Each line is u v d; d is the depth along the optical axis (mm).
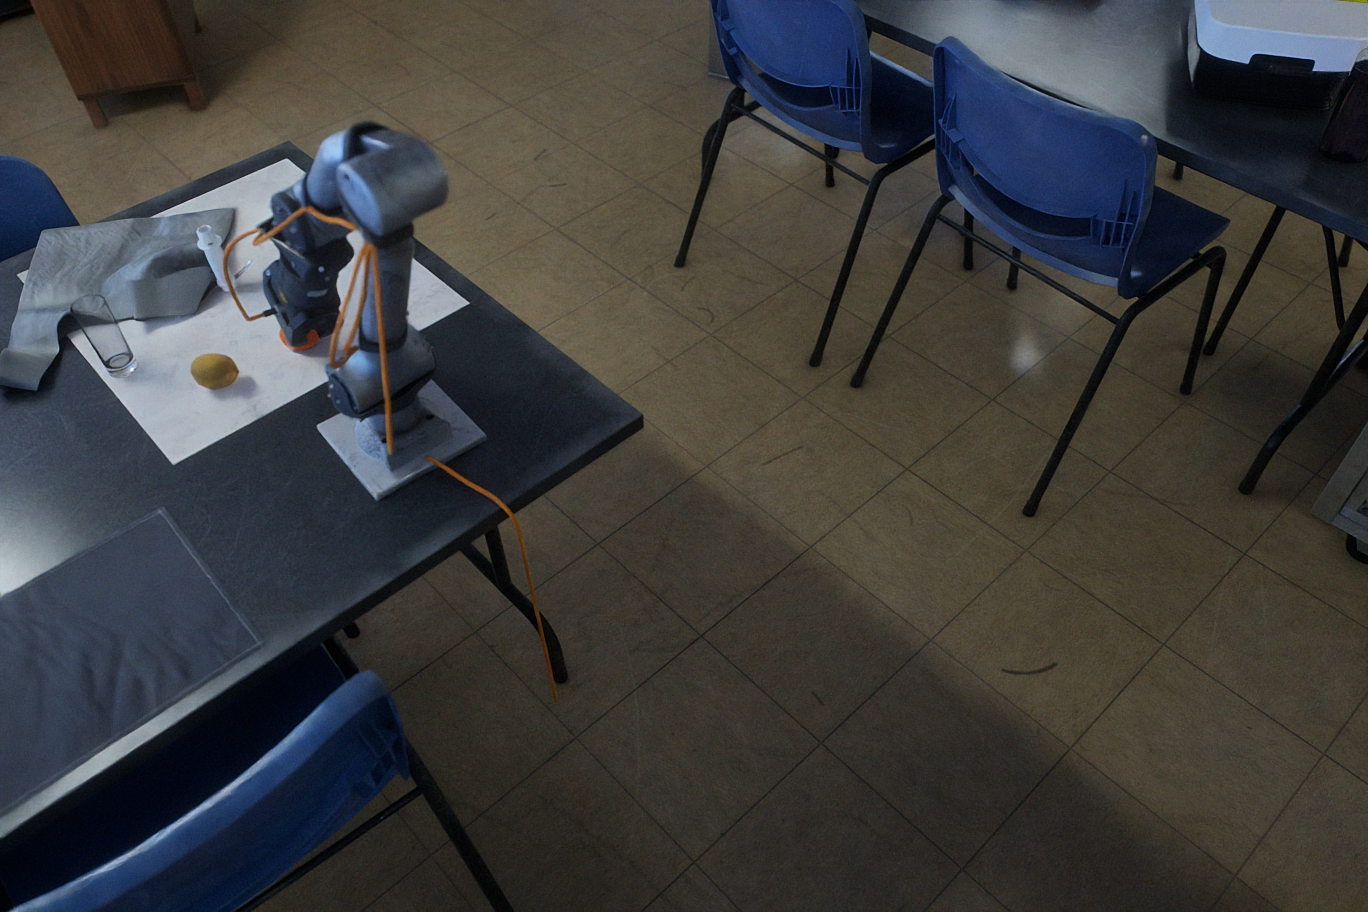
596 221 2873
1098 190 1763
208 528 1225
